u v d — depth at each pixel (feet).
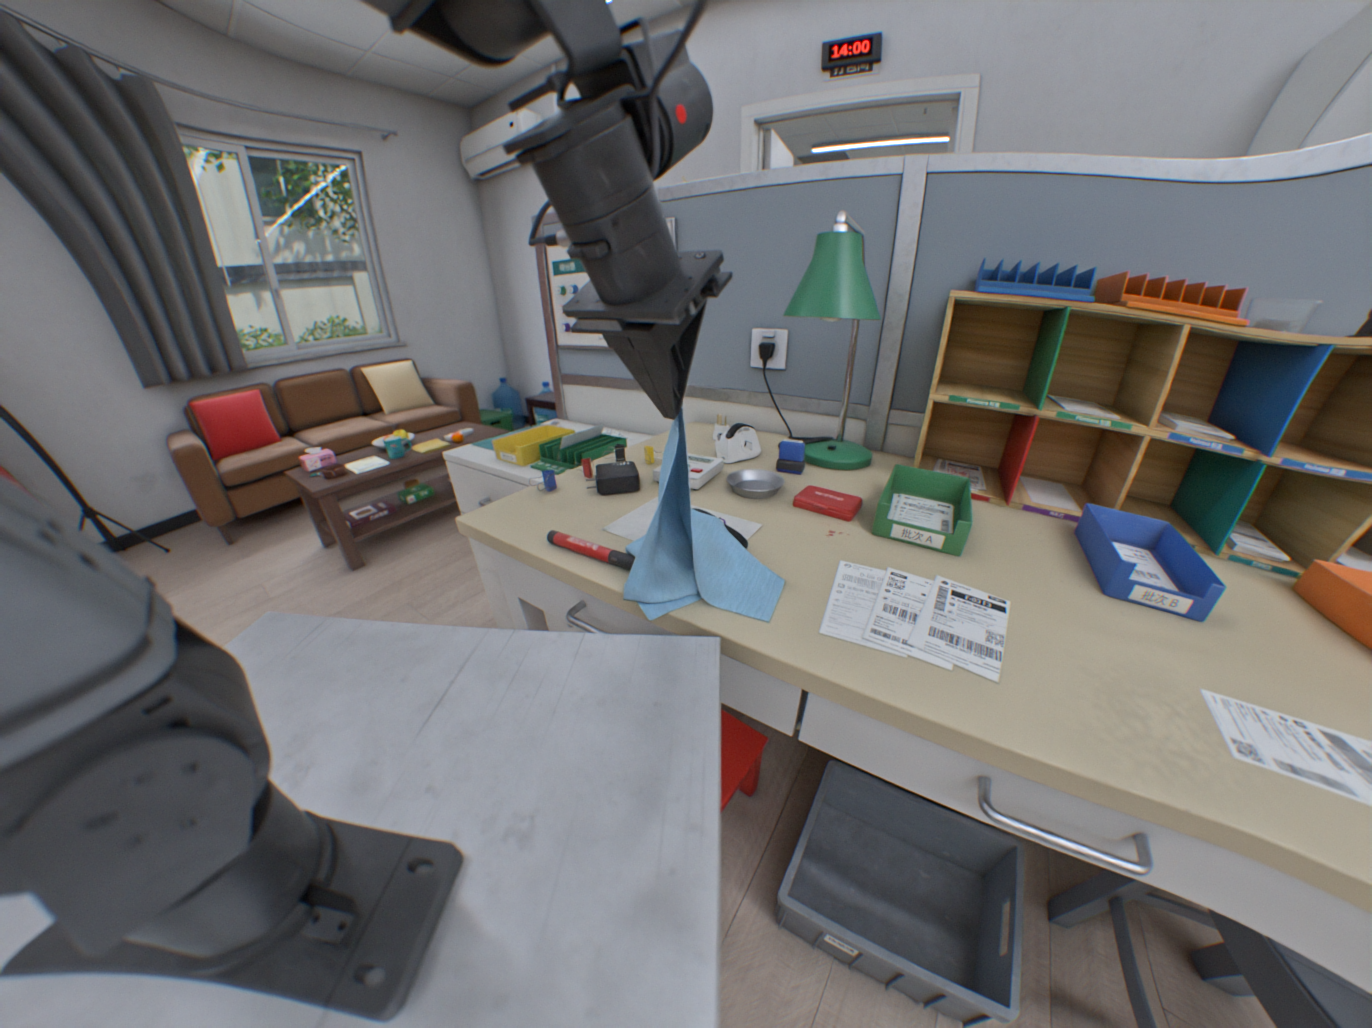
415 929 0.493
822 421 2.912
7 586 0.237
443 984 0.458
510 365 12.599
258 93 5.831
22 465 4.828
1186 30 3.453
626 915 0.558
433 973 0.468
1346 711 0.800
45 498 5.060
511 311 11.588
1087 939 1.979
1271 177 1.252
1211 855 0.722
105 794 0.286
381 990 0.422
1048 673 1.016
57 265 4.684
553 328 3.864
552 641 1.086
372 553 6.081
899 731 1.086
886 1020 1.793
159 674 0.323
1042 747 0.827
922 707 0.945
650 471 2.364
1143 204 1.534
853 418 2.787
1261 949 1.063
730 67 6.215
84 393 5.174
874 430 2.718
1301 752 0.717
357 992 0.415
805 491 1.990
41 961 0.417
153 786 0.314
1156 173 1.448
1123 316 1.446
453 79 7.767
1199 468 1.713
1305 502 1.413
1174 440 1.472
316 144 6.920
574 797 0.721
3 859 0.266
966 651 1.099
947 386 2.140
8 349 4.550
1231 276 1.448
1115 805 0.739
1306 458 1.257
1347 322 1.293
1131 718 0.866
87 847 0.283
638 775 0.764
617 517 1.842
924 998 1.787
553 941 0.521
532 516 1.849
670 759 0.795
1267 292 1.393
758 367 2.983
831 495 1.948
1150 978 1.762
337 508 5.266
